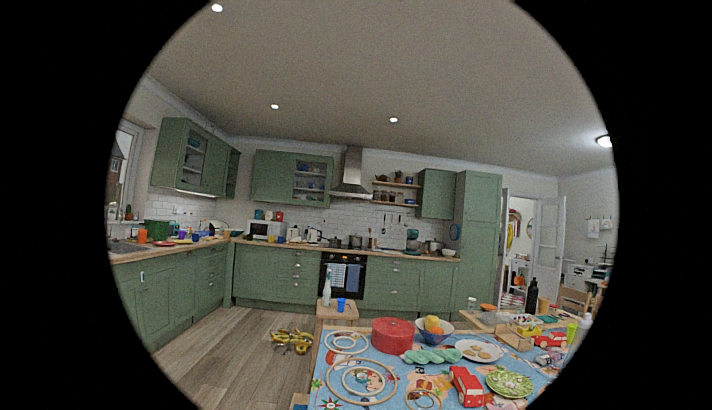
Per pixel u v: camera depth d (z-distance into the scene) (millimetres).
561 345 931
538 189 3798
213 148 2639
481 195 3097
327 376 720
